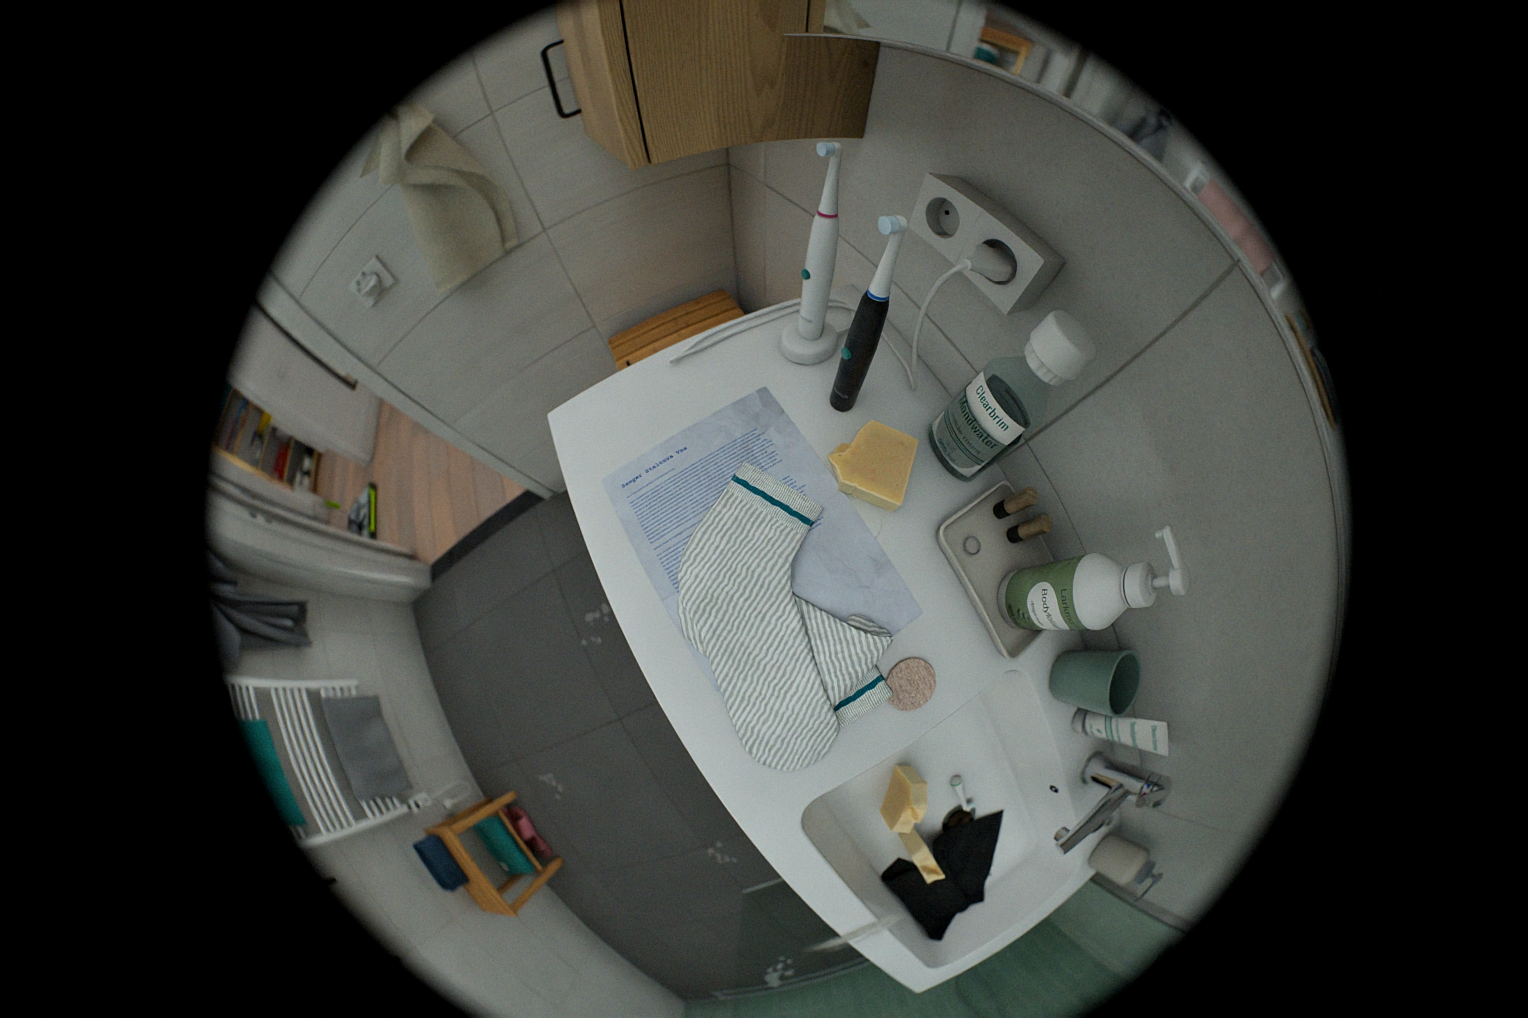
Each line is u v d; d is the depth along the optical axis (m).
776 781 0.288
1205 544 0.135
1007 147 0.115
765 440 0.360
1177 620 0.176
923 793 0.325
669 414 0.366
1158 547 0.189
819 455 0.359
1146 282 0.102
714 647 0.306
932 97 0.115
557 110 0.157
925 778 0.388
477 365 0.556
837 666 0.293
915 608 0.327
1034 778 0.336
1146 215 0.064
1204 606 0.142
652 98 0.113
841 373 0.312
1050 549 0.339
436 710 0.950
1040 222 0.150
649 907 0.842
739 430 0.362
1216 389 0.087
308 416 0.589
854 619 0.314
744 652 0.306
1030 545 0.339
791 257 0.510
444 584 1.116
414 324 0.348
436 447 1.271
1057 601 0.232
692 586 0.317
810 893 0.253
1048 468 0.295
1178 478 0.150
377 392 0.377
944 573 0.336
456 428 0.659
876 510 0.348
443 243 0.248
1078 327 0.157
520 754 0.983
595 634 1.113
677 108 0.132
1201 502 0.132
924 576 0.335
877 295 0.213
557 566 1.159
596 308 0.645
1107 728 0.239
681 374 0.378
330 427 0.814
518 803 0.923
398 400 0.444
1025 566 0.336
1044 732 0.306
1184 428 0.129
